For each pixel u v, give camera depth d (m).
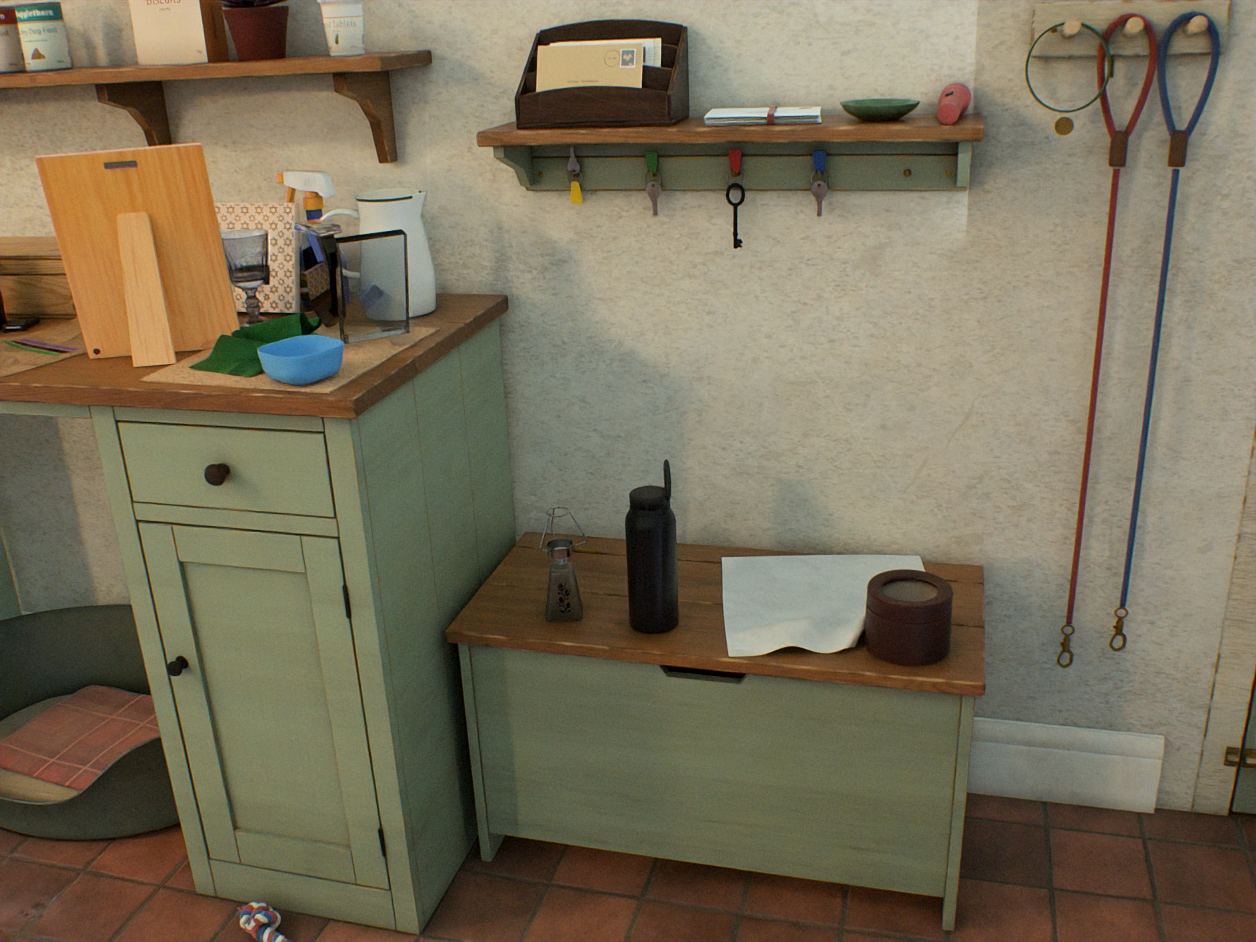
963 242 1.817
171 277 1.711
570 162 1.906
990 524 1.968
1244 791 2.013
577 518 2.174
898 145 1.774
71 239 1.669
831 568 1.987
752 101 1.826
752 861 1.881
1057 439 1.887
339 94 2.001
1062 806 2.091
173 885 1.998
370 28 1.945
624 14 1.829
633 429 2.080
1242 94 1.640
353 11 1.822
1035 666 2.038
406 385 1.713
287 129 2.050
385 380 1.603
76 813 2.075
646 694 1.819
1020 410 1.886
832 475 2.012
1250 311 1.740
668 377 2.027
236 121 2.070
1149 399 1.795
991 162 1.764
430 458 1.808
